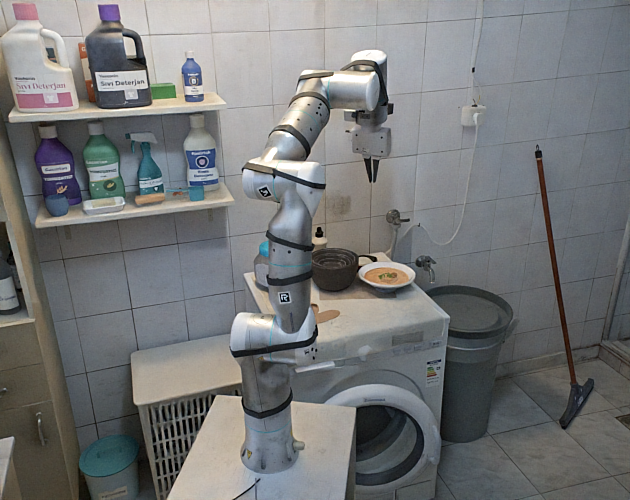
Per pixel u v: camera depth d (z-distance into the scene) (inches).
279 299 55.50
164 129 83.10
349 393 77.24
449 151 98.18
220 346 95.21
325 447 65.16
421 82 91.88
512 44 93.97
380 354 79.32
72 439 92.56
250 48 82.29
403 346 79.97
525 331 119.78
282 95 86.13
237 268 95.02
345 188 95.14
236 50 81.85
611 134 106.54
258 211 92.18
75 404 96.05
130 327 93.58
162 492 91.93
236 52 81.95
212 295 95.64
